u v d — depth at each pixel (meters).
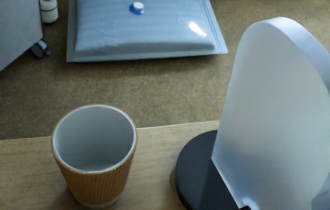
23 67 1.683
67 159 0.534
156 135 0.644
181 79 1.780
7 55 1.541
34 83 1.629
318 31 2.202
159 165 0.604
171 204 0.559
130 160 0.497
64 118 0.510
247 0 2.323
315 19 2.284
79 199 0.520
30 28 1.617
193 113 1.647
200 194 0.557
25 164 0.567
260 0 2.343
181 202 0.564
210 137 0.634
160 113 1.620
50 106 1.557
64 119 0.510
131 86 1.703
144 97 1.670
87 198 0.508
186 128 0.664
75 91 1.634
